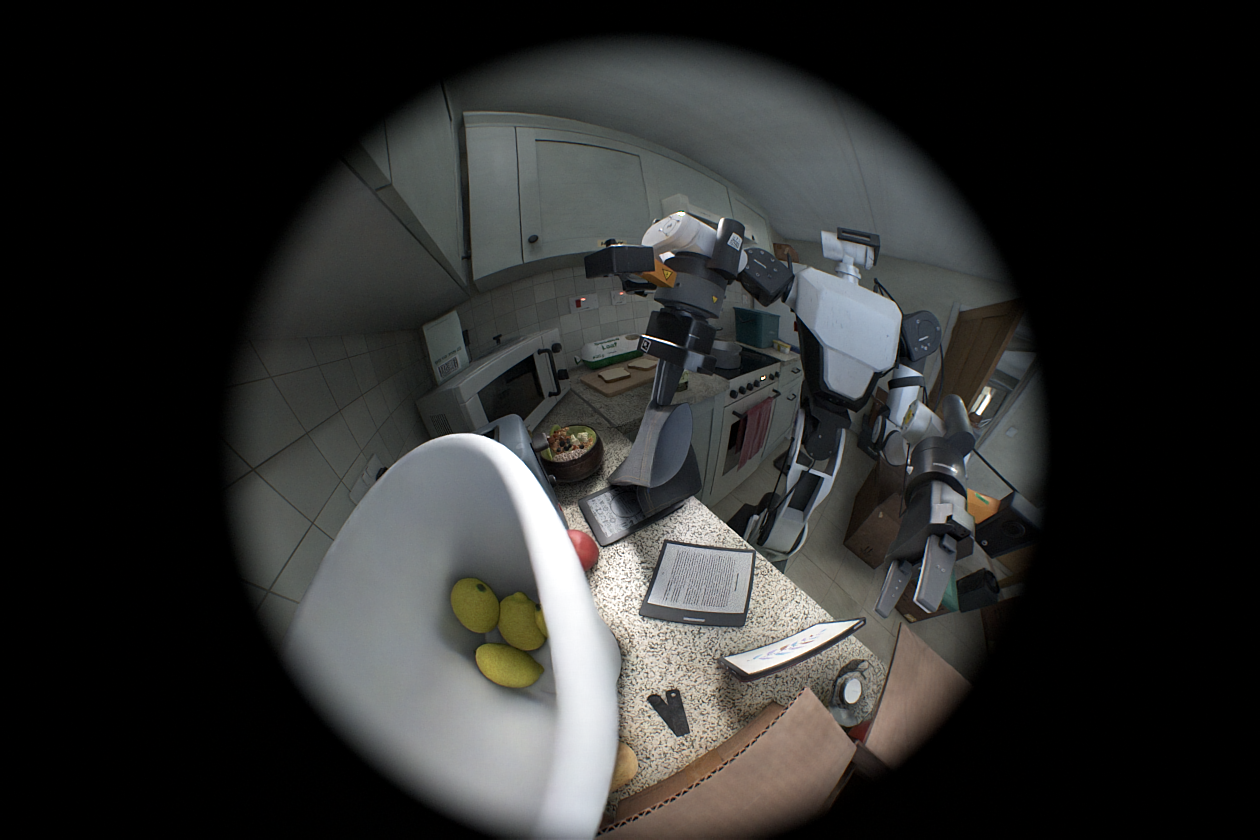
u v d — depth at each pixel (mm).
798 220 664
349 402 121
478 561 206
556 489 462
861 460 1423
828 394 334
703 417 862
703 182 415
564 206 359
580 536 299
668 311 238
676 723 85
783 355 1126
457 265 244
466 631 152
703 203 524
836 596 634
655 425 273
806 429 460
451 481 147
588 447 445
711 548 319
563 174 240
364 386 169
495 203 220
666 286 214
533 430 657
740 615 217
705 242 169
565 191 307
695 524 367
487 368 415
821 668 84
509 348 524
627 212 474
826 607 616
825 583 750
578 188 315
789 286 267
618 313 1042
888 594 53
